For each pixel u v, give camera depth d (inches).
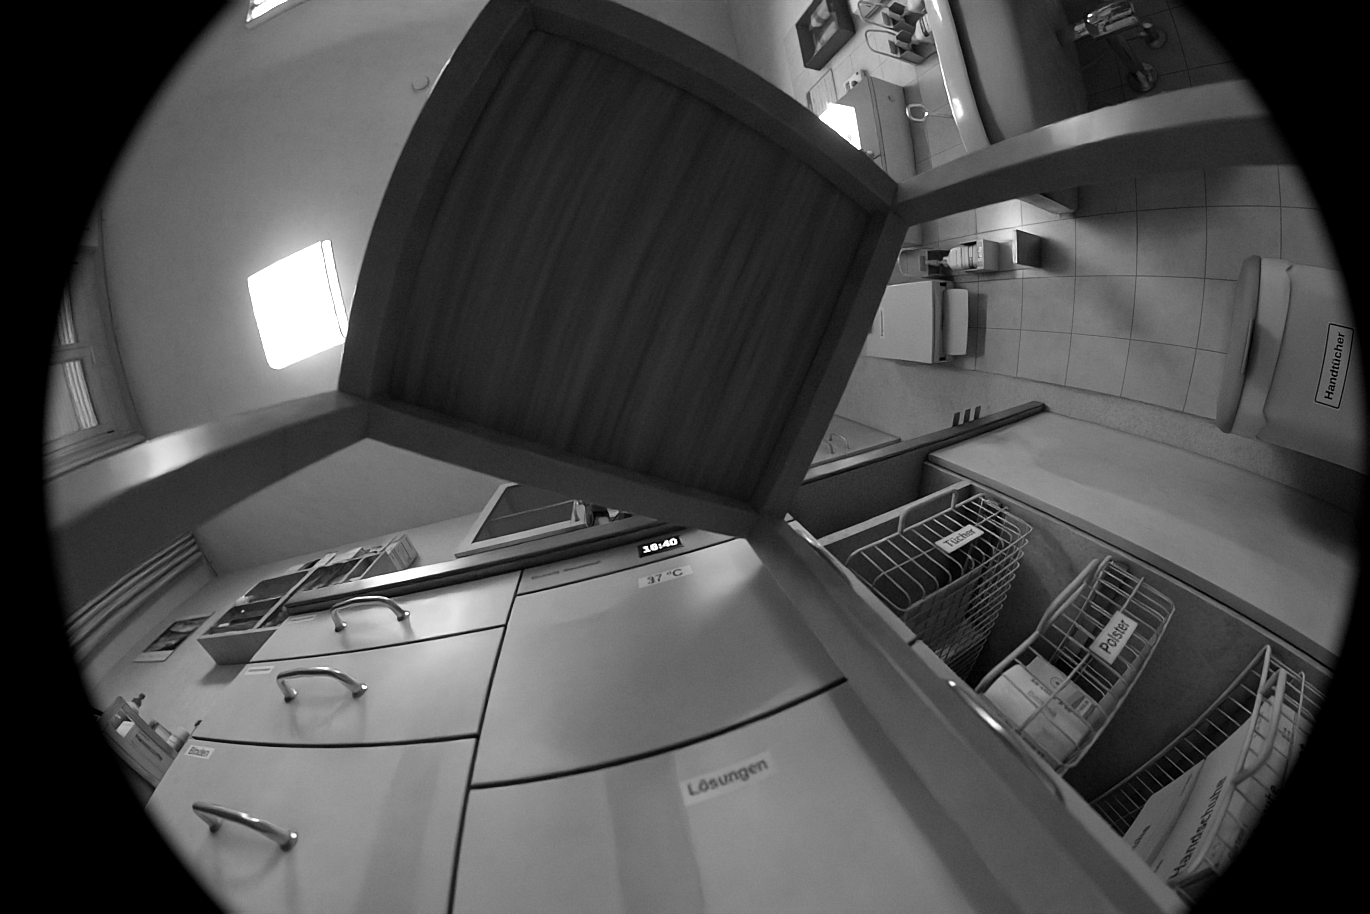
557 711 9.69
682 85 8.72
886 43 27.29
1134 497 13.25
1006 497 18.03
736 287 12.25
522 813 6.44
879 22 26.06
